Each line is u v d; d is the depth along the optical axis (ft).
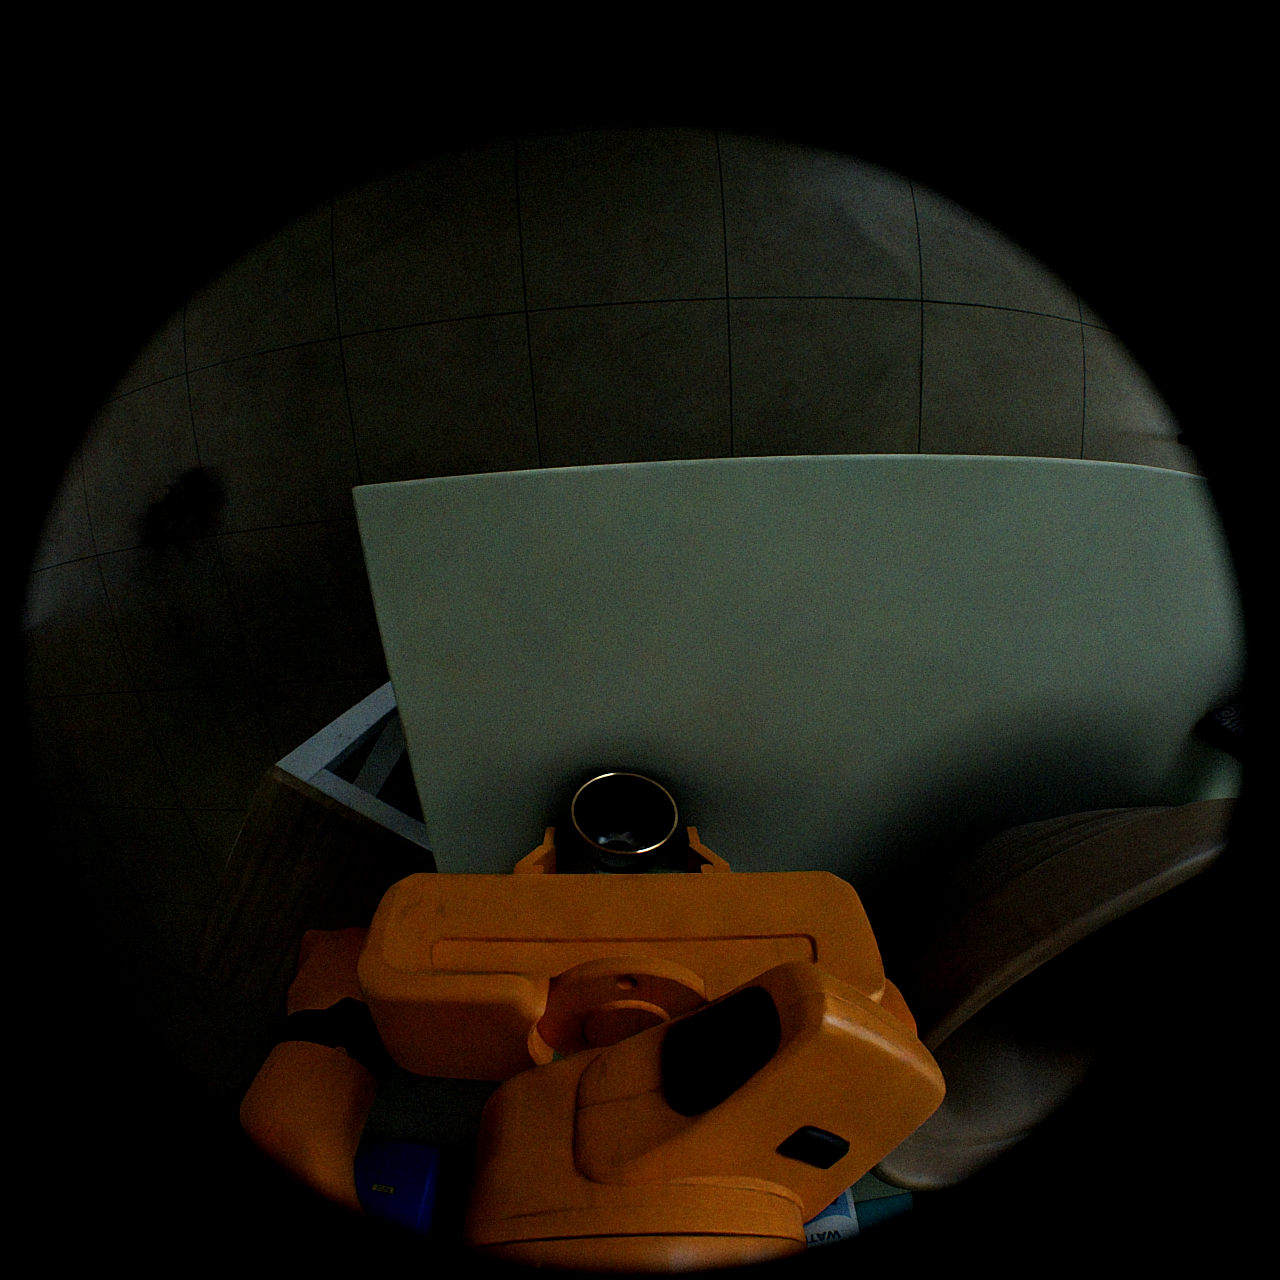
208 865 4.170
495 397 2.880
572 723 0.908
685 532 0.790
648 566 0.809
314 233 2.521
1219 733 0.840
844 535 0.785
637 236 2.559
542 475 0.764
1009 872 0.704
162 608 3.356
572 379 2.840
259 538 3.181
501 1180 0.356
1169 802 0.947
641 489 0.769
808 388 2.826
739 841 0.988
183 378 2.810
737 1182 0.339
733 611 0.831
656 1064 0.389
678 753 0.924
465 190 2.461
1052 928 0.552
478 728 0.915
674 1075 0.369
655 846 0.801
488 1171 0.373
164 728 3.698
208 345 2.743
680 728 0.907
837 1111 0.352
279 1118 1.198
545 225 2.541
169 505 3.099
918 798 0.948
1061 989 1.031
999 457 0.737
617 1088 0.384
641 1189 0.324
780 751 0.918
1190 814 0.570
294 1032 1.461
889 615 0.827
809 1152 0.349
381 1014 0.550
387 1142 5.730
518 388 2.861
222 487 3.064
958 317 2.643
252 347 2.761
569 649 0.860
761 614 0.832
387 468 3.026
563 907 0.698
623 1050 0.413
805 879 0.753
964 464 0.741
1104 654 0.840
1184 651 0.832
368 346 2.776
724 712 0.894
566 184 2.455
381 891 1.792
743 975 0.600
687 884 0.742
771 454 2.962
